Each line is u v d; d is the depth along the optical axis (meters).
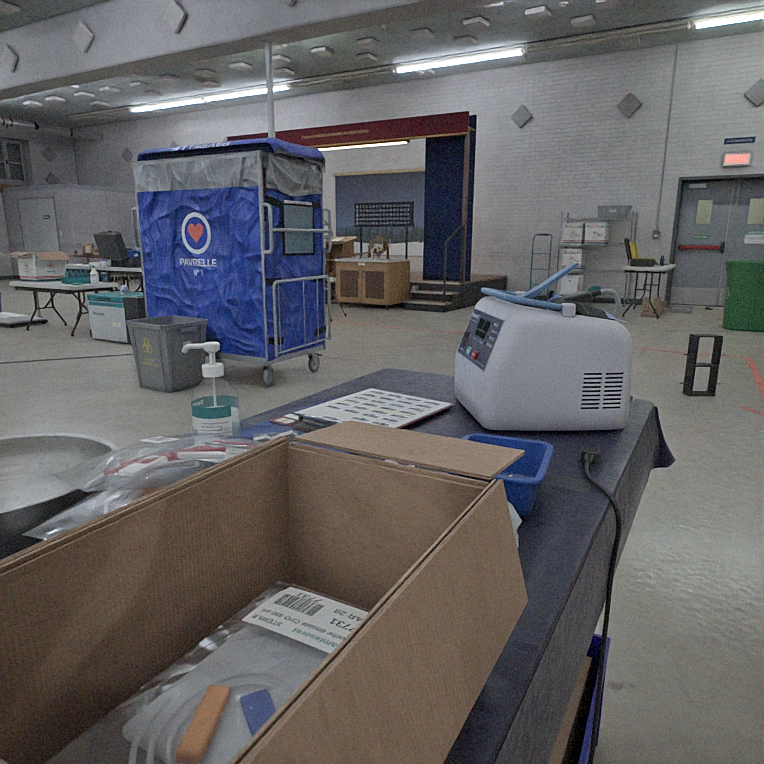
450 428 1.120
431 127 9.349
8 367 5.084
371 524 0.535
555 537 0.710
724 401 4.135
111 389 4.364
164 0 7.378
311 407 1.213
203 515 0.476
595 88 10.095
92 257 14.642
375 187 12.513
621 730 1.347
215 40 7.116
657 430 1.294
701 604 1.817
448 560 0.367
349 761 0.260
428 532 0.507
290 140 10.702
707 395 4.270
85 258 14.788
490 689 0.470
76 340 6.448
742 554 2.110
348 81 11.783
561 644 0.589
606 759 1.272
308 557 0.581
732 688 1.476
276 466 0.553
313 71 11.097
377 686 0.285
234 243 4.252
